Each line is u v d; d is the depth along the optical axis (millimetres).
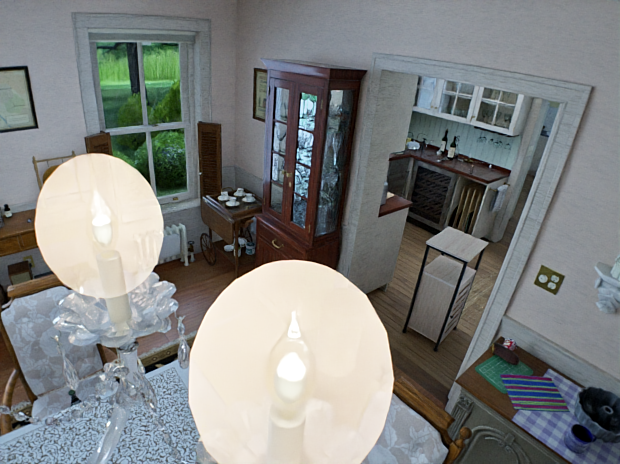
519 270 1788
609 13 1247
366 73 2222
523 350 1855
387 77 2169
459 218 4545
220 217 3150
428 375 2662
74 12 2327
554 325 1732
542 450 1426
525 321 1845
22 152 2485
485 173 4202
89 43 2576
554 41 1426
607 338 1551
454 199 4412
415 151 4751
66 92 2516
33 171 2586
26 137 2464
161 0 2656
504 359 1763
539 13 1436
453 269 2825
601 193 1445
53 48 2342
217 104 3343
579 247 1565
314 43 2483
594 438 1333
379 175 2527
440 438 1185
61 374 1689
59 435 1260
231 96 3399
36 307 1551
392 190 4720
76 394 1712
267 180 2798
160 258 3347
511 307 1888
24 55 2246
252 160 3470
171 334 2810
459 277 2554
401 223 3205
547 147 1636
